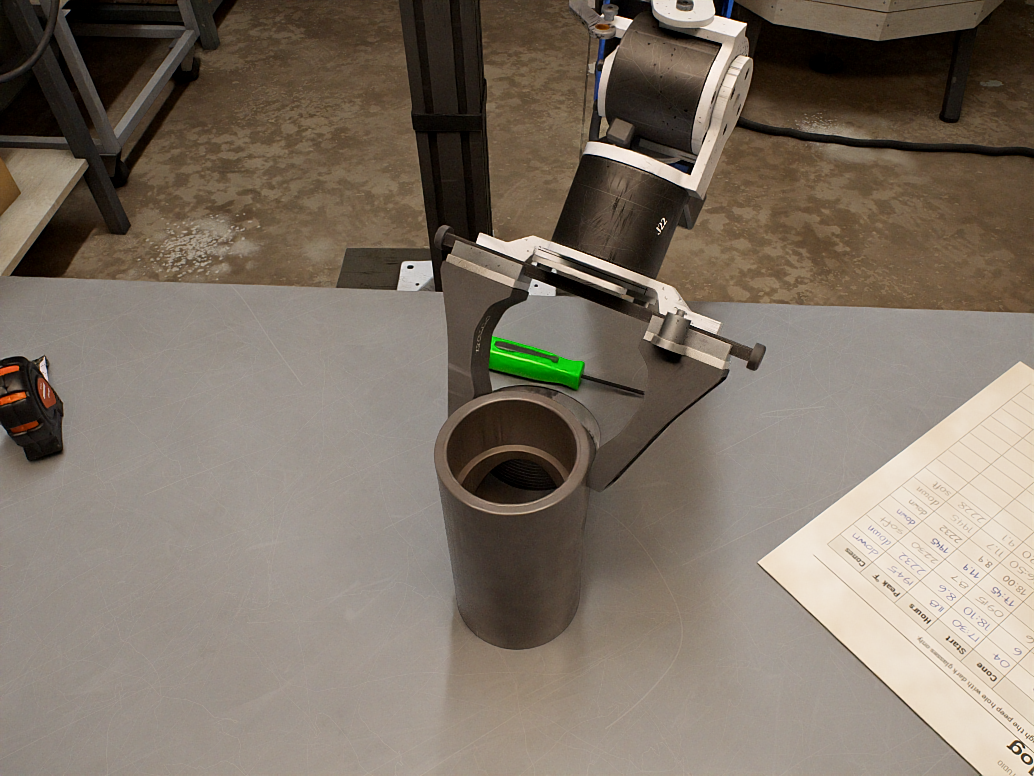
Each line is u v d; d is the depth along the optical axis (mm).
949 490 564
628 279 421
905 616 506
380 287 1095
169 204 2009
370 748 466
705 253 1847
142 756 466
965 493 562
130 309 701
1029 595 513
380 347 666
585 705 479
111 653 506
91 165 1798
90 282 725
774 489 570
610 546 545
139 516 569
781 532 549
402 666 496
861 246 1850
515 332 673
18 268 1869
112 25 2321
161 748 469
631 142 419
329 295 707
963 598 513
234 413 625
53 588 535
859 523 549
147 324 689
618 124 412
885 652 492
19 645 510
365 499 573
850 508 556
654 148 433
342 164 2099
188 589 532
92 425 621
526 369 627
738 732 467
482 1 2659
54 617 522
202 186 2053
